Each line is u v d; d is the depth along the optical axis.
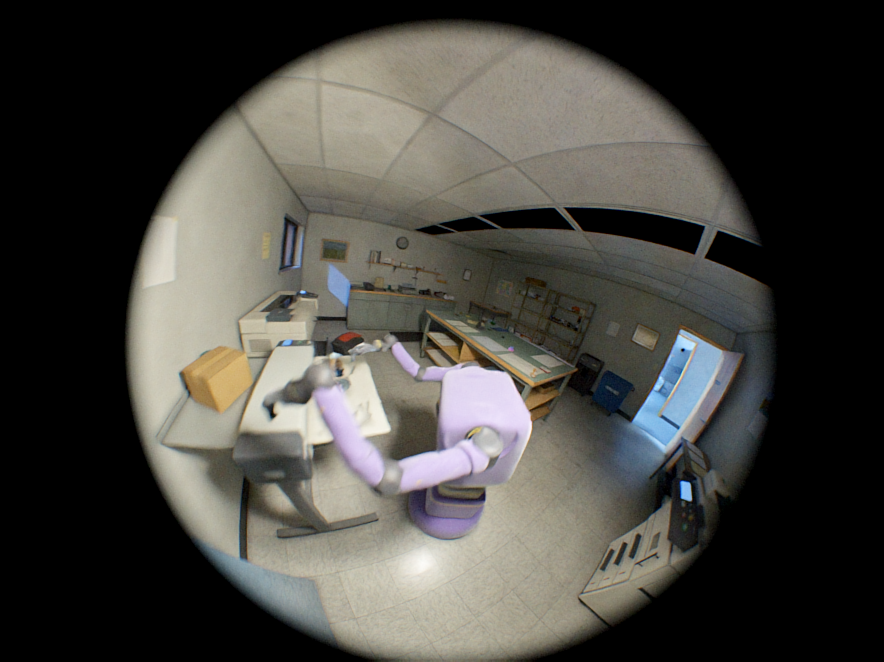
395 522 0.964
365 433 0.679
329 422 0.315
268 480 0.383
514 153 0.789
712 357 1.947
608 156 0.494
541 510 1.194
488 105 0.454
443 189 1.581
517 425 0.595
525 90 0.317
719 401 0.971
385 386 2.404
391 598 0.472
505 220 2.083
